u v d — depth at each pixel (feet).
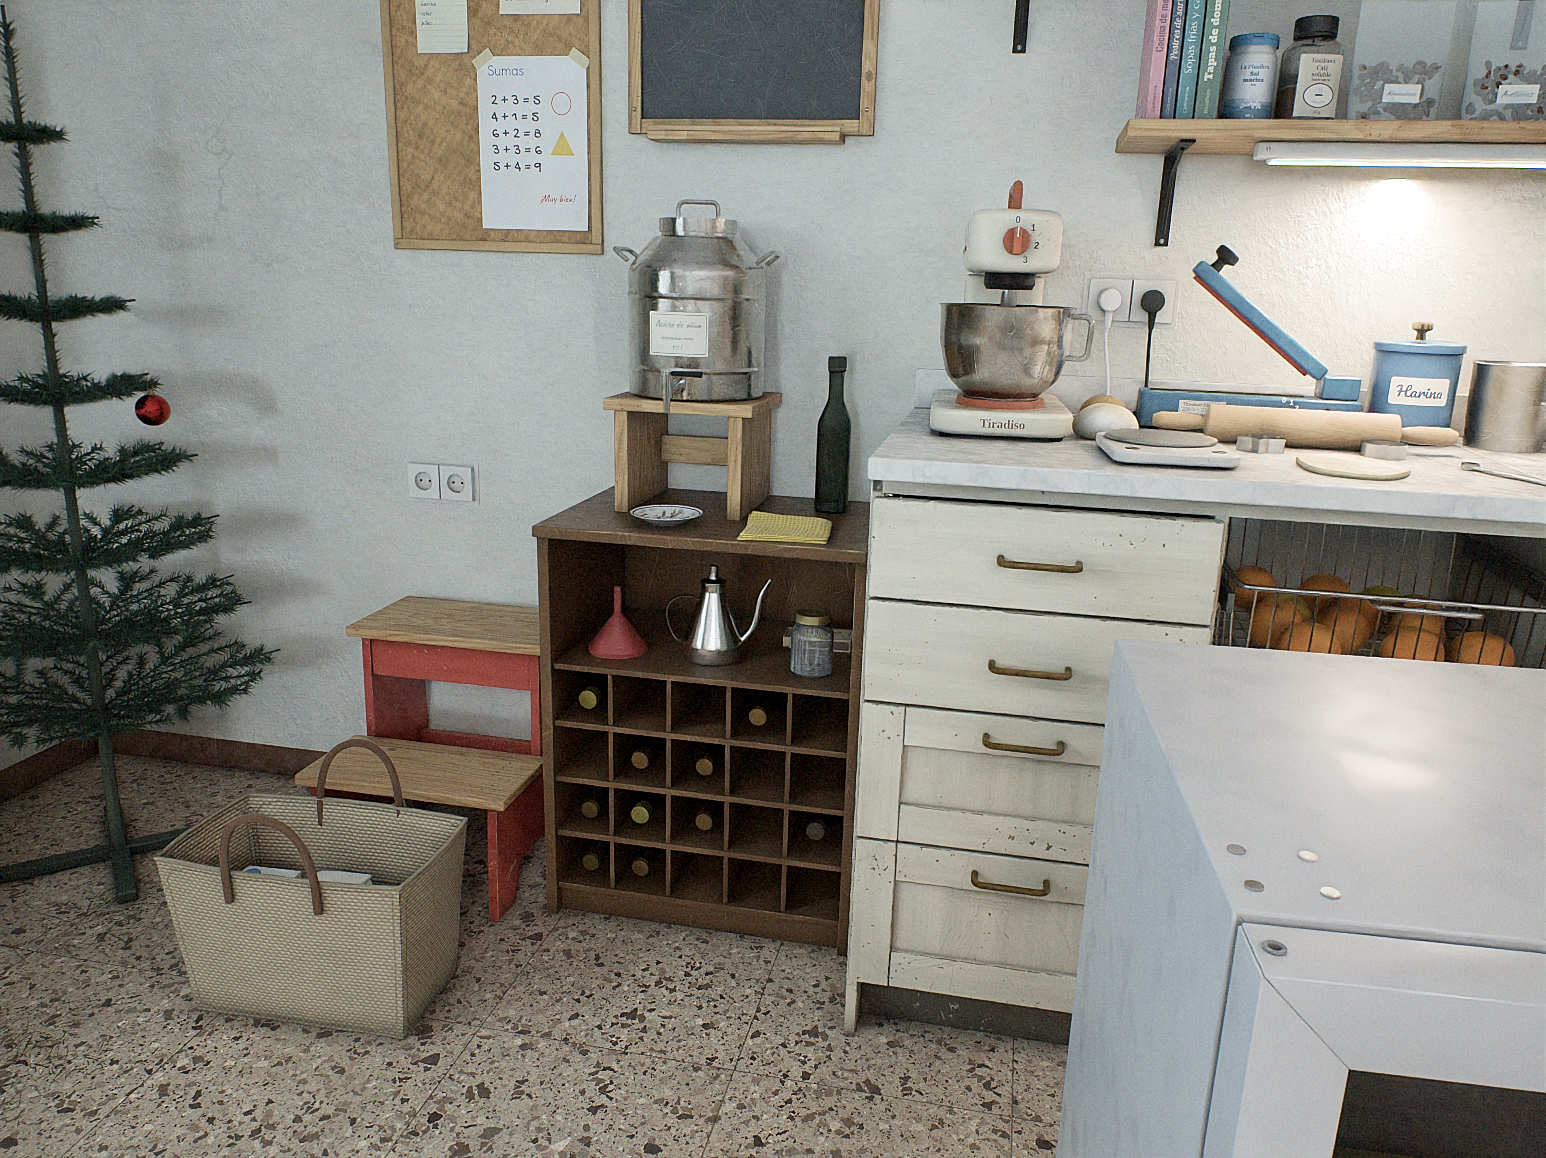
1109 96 6.074
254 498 7.783
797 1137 4.982
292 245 7.254
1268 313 6.183
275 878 5.276
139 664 7.359
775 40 6.311
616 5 6.475
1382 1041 1.504
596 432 7.152
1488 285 5.934
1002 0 6.063
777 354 6.792
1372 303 6.067
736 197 6.609
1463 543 6.233
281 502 7.747
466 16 6.625
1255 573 5.933
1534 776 2.155
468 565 7.575
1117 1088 2.460
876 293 6.584
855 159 6.421
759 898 6.511
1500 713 2.474
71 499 6.520
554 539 6.133
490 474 7.375
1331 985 1.494
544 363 7.107
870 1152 4.910
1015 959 5.350
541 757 6.888
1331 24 5.340
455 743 7.680
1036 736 5.023
